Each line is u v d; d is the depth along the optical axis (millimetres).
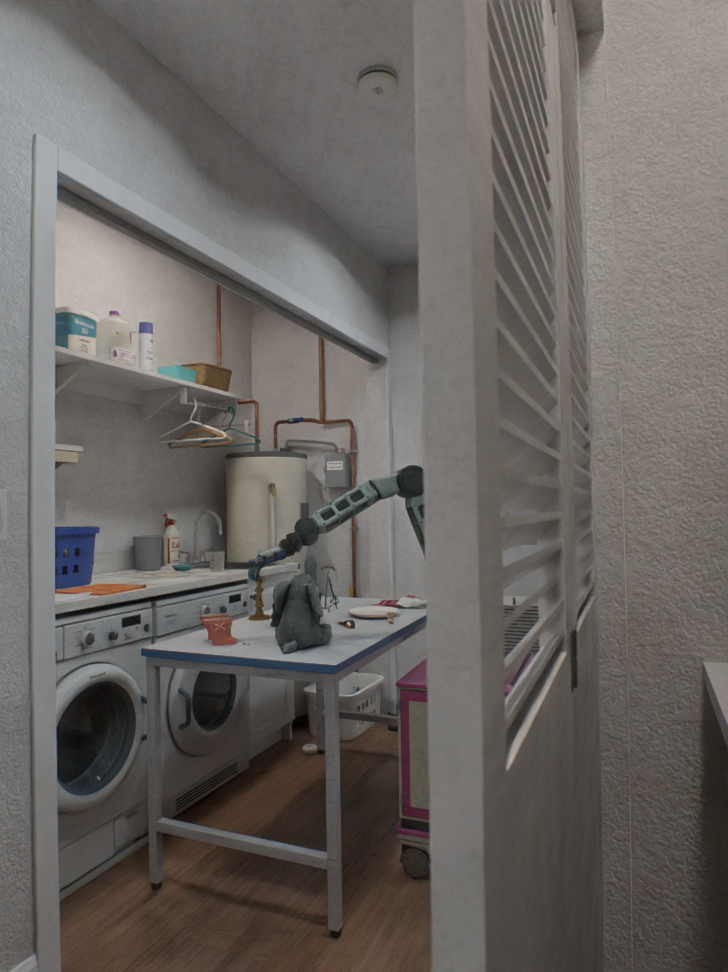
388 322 3681
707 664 1052
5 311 1441
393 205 2916
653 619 1109
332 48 1900
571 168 925
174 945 1682
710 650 1072
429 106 327
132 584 2395
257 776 2782
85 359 2457
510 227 443
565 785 617
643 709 1112
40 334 1511
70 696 1907
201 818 2400
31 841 1458
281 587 1944
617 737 1091
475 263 325
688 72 1104
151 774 1951
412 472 2240
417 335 3607
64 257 2735
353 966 1596
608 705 1098
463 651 313
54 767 1510
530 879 425
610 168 1117
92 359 2473
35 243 1504
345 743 3165
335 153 2477
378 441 3635
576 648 703
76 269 2794
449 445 319
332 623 2345
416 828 1976
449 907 313
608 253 1115
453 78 322
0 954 1373
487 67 371
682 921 1077
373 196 2828
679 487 1097
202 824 2353
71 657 1964
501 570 361
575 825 695
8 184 1453
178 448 3391
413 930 1733
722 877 1054
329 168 2587
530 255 514
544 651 585
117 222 1826
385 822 2351
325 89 2091
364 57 1942
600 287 1120
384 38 1862
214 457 3677
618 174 1149
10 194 1458
